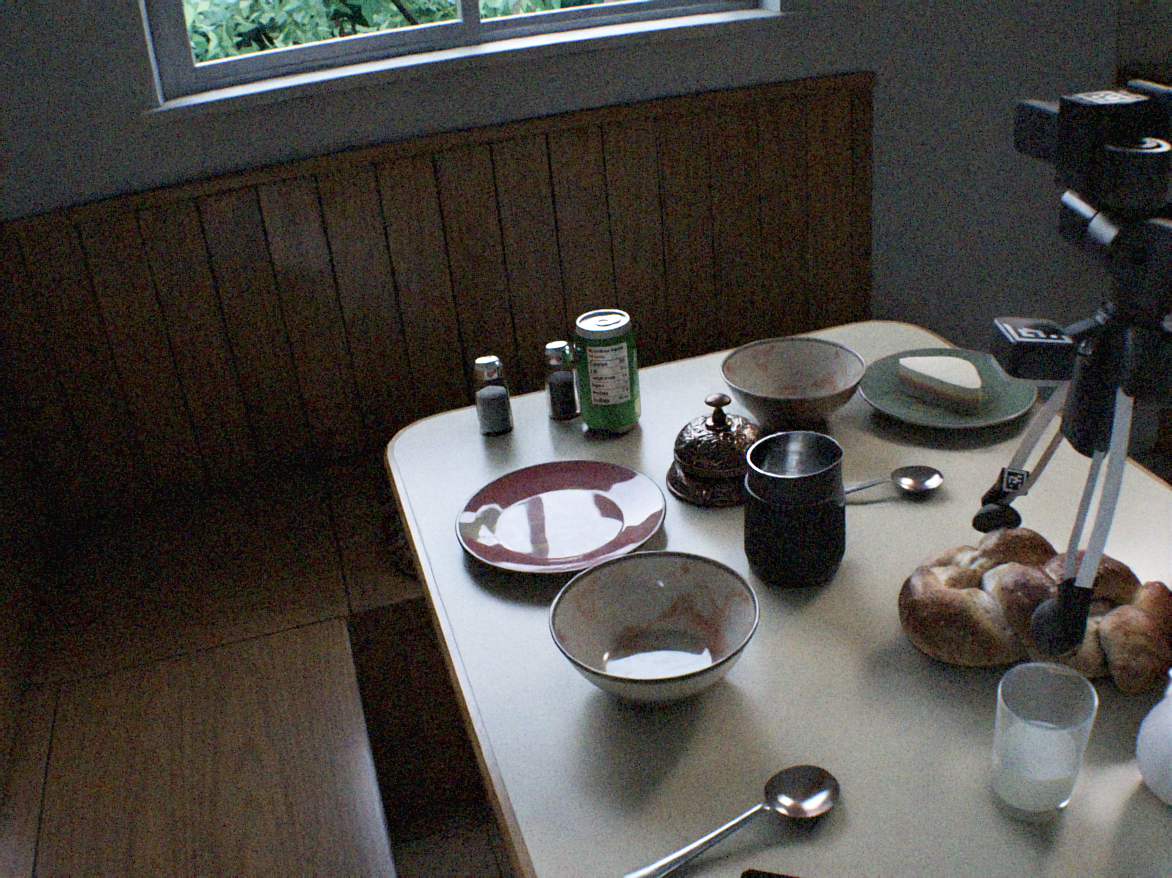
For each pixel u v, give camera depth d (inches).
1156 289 25.74
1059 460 40.58
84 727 49.49
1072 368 26.56
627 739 29.87
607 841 26.67
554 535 38.82
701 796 27.72
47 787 45.88
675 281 73.31
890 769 27.80
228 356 66.01
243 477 69.77
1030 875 24.14
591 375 44.38
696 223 71.92
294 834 42.79
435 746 62.79
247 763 46.71
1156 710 25.34
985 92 75.02
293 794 44.84
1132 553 34.83
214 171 61.61
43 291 60.63
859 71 71.39
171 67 61.23
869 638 32.63
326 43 63.72
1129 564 34.32
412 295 68.06
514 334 71.73
